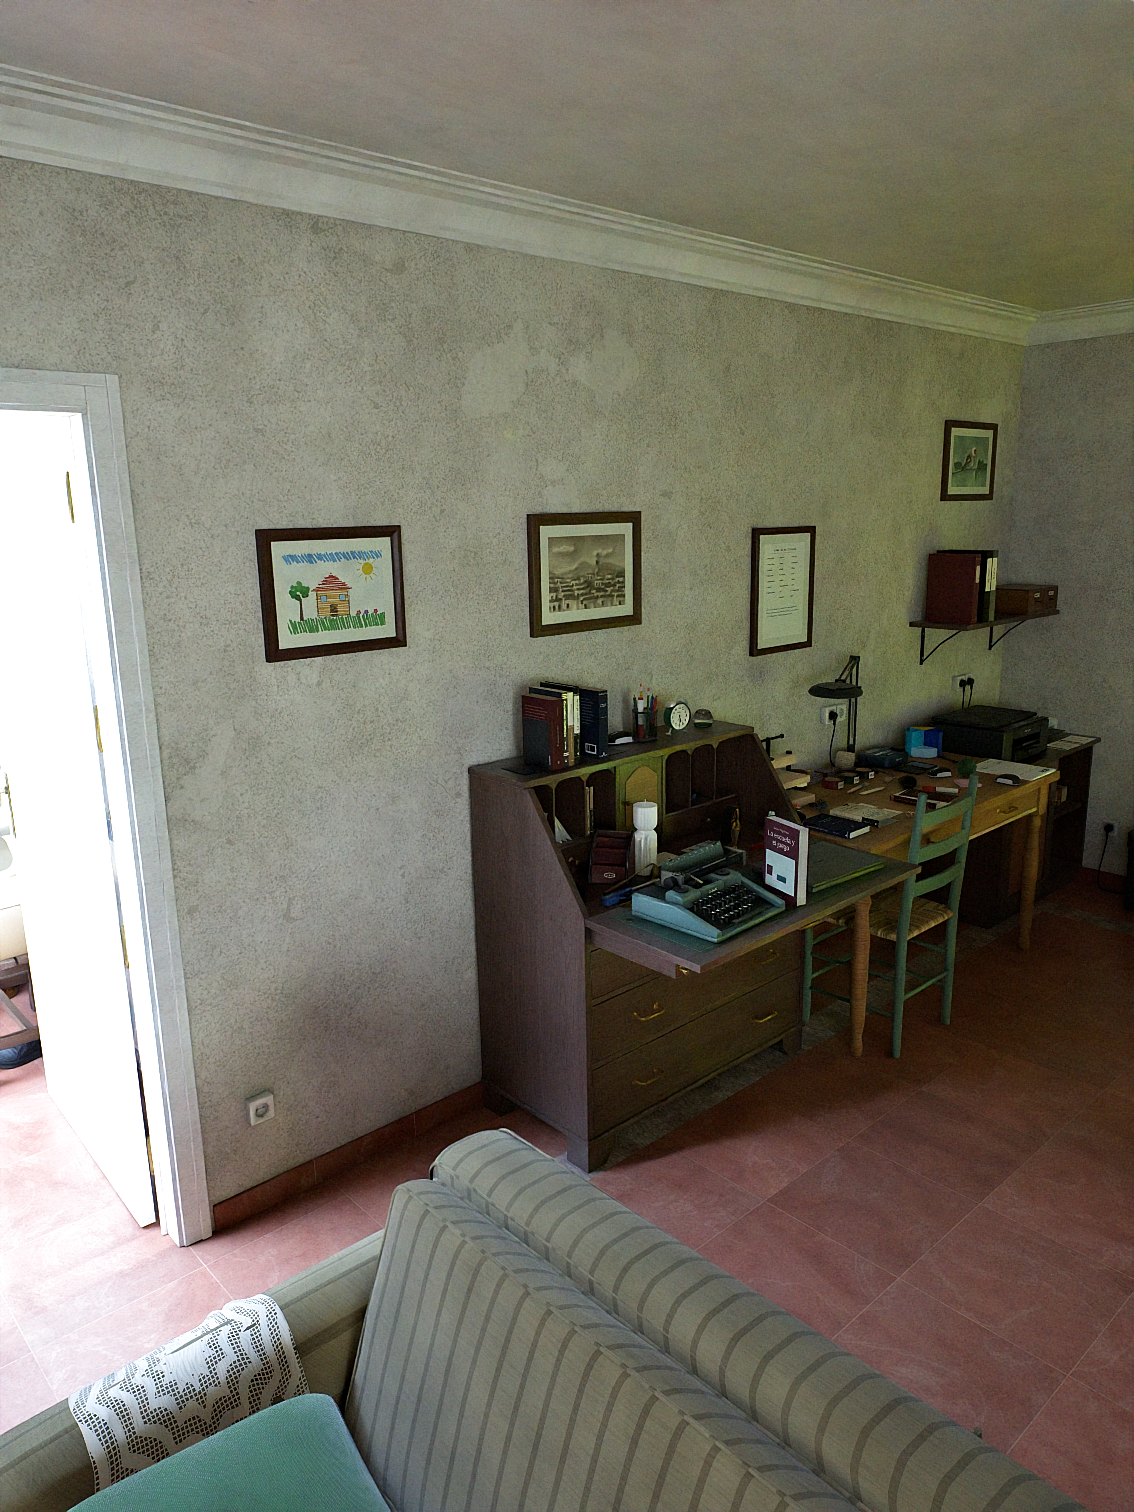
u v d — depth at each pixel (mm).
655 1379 1223
